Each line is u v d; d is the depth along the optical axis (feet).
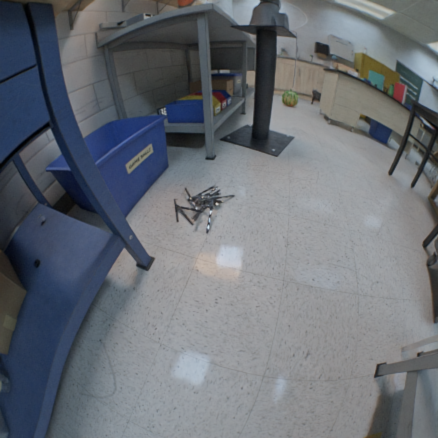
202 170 3.081
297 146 3.738
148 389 1.051
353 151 3.818
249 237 2.096
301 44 6.580
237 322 1.476
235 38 3.144
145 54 2.864
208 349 1.325
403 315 1.118
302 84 8.039
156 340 1.374
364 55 4.098
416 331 0.855
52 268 1.149
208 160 3.311
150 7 1.716
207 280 1.769
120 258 1.965
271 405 0.921
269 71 2.533
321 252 1.892
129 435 0.618
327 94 5.029
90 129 2.574
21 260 1.180
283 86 8.650
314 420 0.683
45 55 0.232
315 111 6.739
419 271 1.409
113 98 2.765
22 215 1.651
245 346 1.325
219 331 1.430
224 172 3.008
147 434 0.679
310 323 1.391
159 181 2.937
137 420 0.789
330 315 1.405
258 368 1.181
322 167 3.127
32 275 1.080
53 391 0.478
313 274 1.724
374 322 1.224
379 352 0.962
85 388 0.912
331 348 1.184
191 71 4.756
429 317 0.844
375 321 1.227
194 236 2.142
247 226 2.207
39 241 1.355
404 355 0.740
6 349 0.439
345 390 0.822
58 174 1.853
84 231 1.417
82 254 1.250
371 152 3.972
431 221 2.009
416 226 1.984
